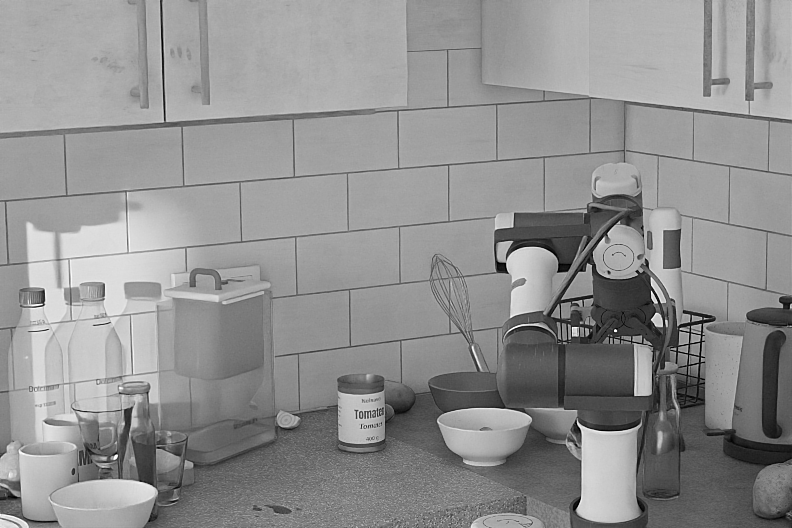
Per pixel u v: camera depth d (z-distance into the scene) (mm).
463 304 3498
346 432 3102
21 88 2698
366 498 2849
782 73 2737
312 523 2732
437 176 3435
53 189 3089
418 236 3433
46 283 3105
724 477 2932
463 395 3224
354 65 2949
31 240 3083
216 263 3247
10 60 2685
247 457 3080
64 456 2745
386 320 3424
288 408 3352
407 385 3464
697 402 3397
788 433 2984
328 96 2935
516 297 2356
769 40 2754
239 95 2862
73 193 3107
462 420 3092
